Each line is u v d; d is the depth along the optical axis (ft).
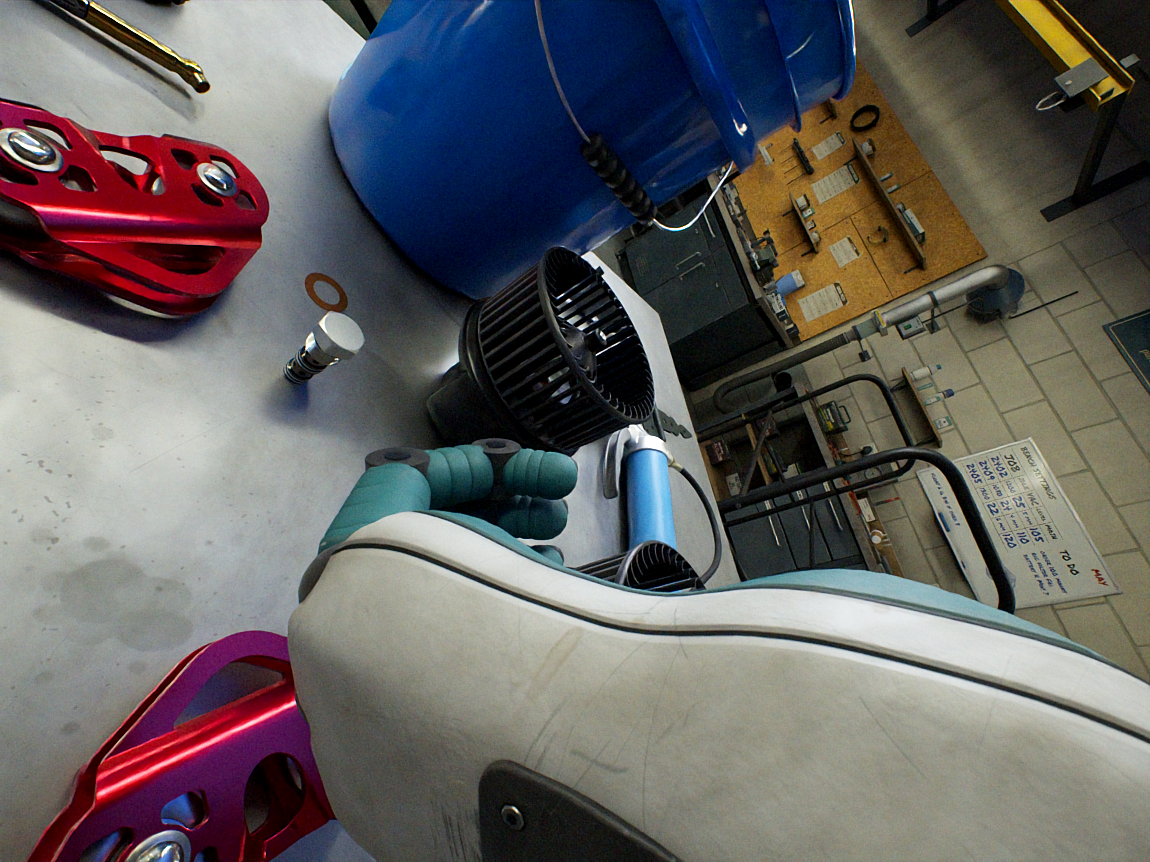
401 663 0.194
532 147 1.196
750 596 0.177
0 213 0.711
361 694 0.203
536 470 0.432
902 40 12.441
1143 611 8.139
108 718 0.651
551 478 0.430
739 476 11.736
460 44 1.111
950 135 11.336
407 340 1.375
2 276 0.729
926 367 10.213
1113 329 9.035
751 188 13.994
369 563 0.221
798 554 9.522
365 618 0.207
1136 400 8.689
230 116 1.171
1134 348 8.822
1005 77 10.920
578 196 1.309
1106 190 9.492
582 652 0.177
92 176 0.753
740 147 1.220
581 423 1.164
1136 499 8.445
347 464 1.078
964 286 9.283
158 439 0.812
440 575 0.208
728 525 8.451
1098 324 9.187
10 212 0.716
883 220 11.707
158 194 0.909
